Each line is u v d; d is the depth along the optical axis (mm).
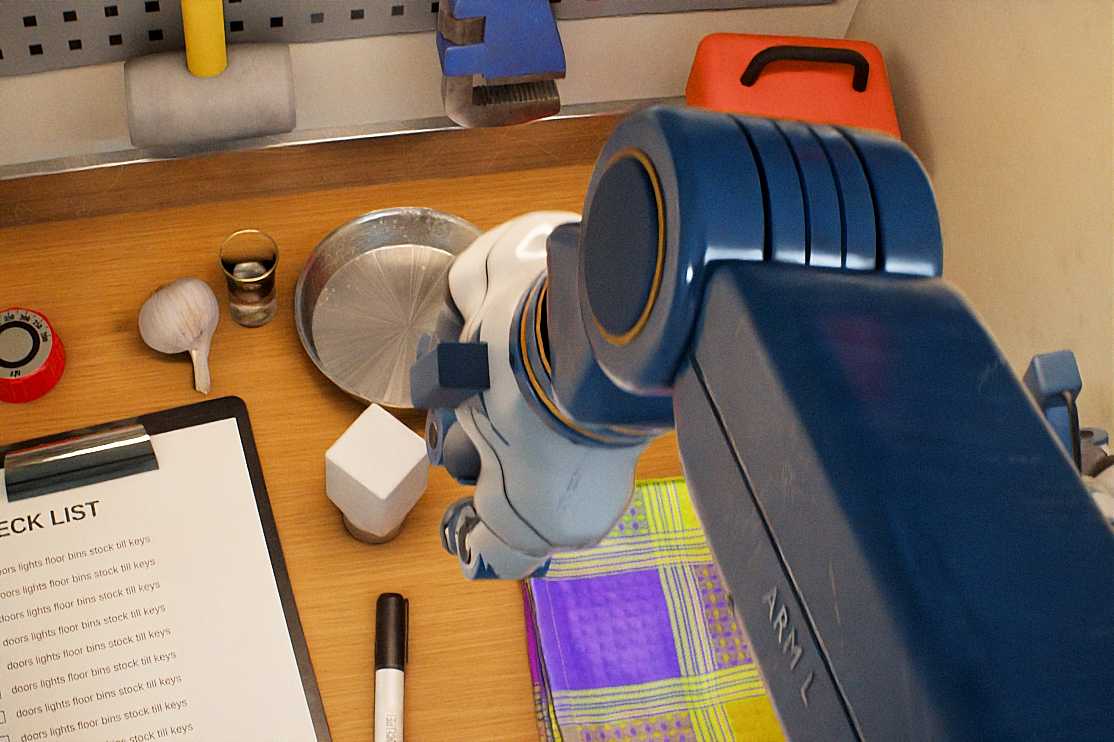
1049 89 823
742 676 972
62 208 1071
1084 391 829
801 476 305
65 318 1051
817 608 297
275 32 964
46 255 1071
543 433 477
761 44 948
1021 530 288
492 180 1140
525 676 973
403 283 1078
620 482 490
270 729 934
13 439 1006
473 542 548
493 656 976
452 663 971
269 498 1008
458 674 968
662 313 357
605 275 380
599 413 422
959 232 957
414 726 950
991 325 930
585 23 1029
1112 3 747
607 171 384
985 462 301
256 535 991
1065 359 601
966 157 934
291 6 946
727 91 928
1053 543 287
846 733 284
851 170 367
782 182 358
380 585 990
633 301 366
